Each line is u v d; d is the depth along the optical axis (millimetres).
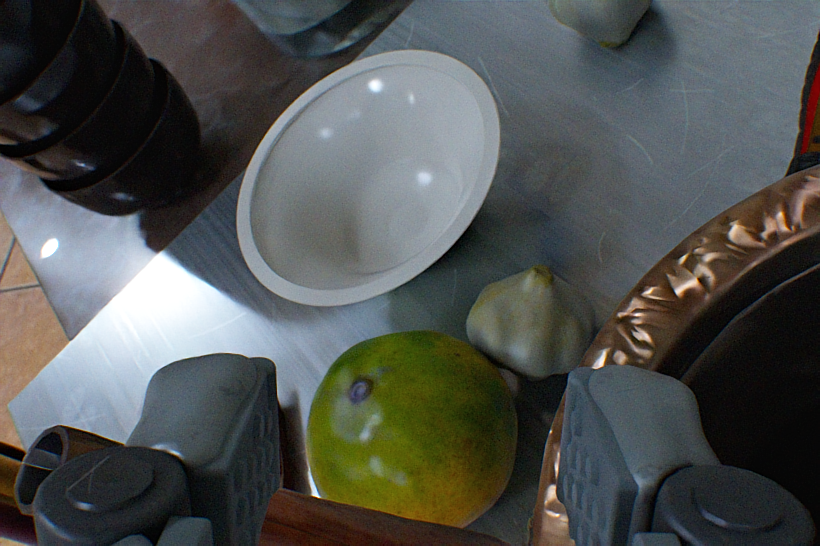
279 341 421
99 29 506
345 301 349
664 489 77
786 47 370
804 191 122
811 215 120
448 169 408
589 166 387
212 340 441
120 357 466
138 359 459
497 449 302
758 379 140
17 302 1997
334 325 410
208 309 453
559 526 116
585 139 395
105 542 70
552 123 409
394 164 426
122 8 773
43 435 156
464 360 313
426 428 291
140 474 76
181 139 562
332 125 418
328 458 305
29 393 486
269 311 433
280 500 165
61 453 157
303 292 362
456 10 478
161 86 561
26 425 474
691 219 352
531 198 393
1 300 2029
